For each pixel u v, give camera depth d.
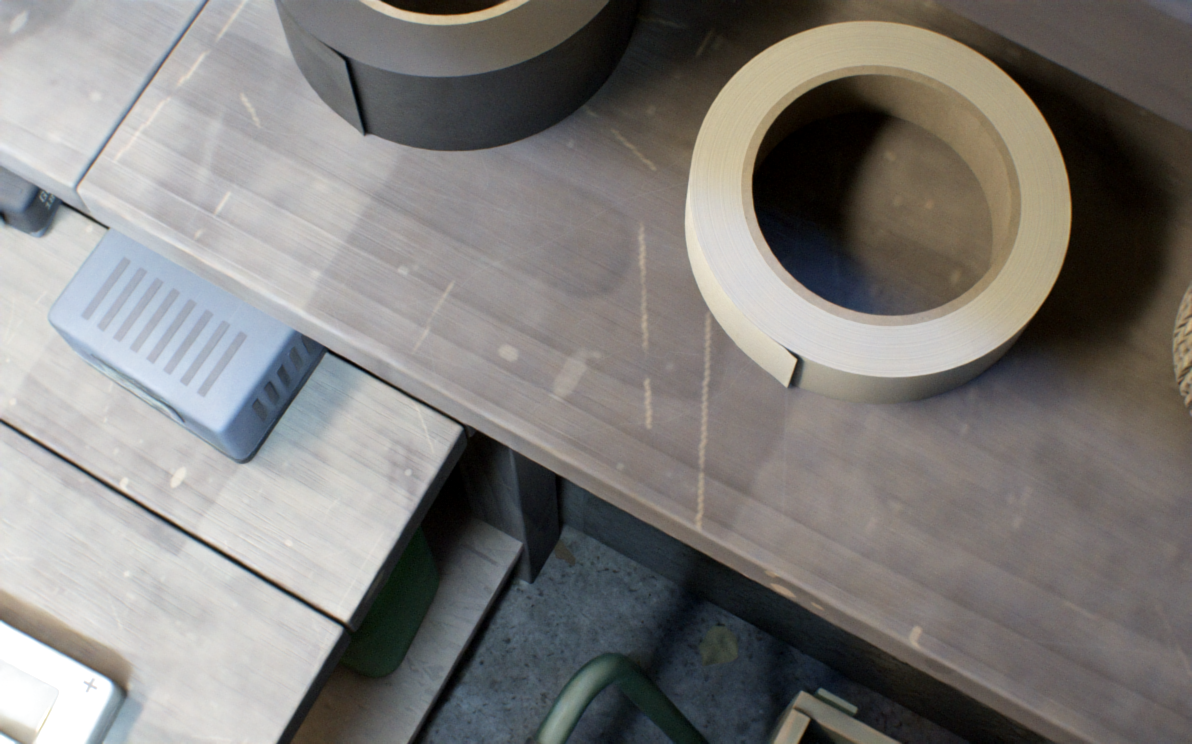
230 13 0.544
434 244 0.518
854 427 0.500
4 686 0.957
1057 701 0.475
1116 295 0.514
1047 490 0.495
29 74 0.537
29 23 0.543
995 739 1.678
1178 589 0.485
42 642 0.977
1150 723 0.473
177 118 0.532
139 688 0.970
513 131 0.522
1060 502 0.493
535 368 0.506
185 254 0.520
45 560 0.993
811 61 0.511
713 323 0.511
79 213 1.067
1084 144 0.530
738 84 0.508
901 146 0.530
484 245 0.518
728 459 0.497
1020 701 0.475
